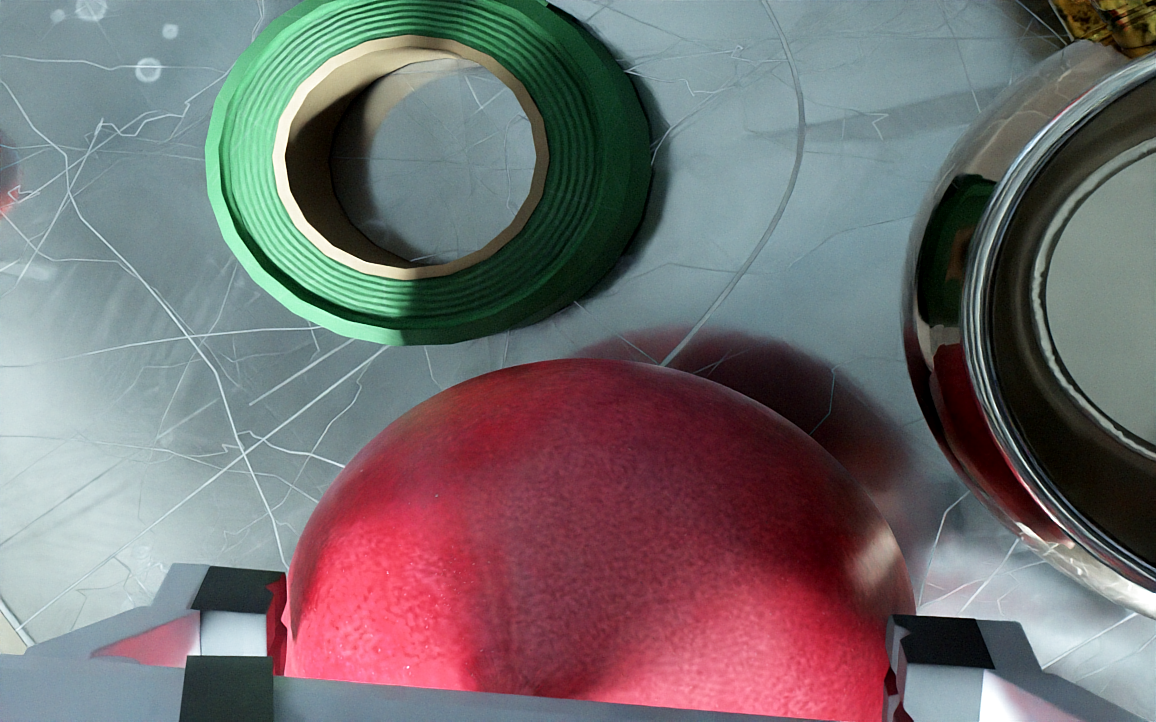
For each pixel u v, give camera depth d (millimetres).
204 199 373
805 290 335
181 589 267
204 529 371
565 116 325
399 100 360
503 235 327
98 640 250
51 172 384
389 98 361
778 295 336
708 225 341
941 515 326
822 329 334
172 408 374
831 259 333
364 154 362
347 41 338
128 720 215
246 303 369
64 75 384
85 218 381
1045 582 320
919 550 327
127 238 378
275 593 269
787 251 336
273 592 269
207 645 262
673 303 342
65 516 380
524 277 327
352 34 337
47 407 383
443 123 357
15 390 385
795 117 336
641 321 344
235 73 345
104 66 381
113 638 251
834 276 333
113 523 377
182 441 373
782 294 336
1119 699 316
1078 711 228
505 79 328
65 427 381
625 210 326
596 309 347
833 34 335
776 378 336
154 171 376
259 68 344
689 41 343
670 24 344
